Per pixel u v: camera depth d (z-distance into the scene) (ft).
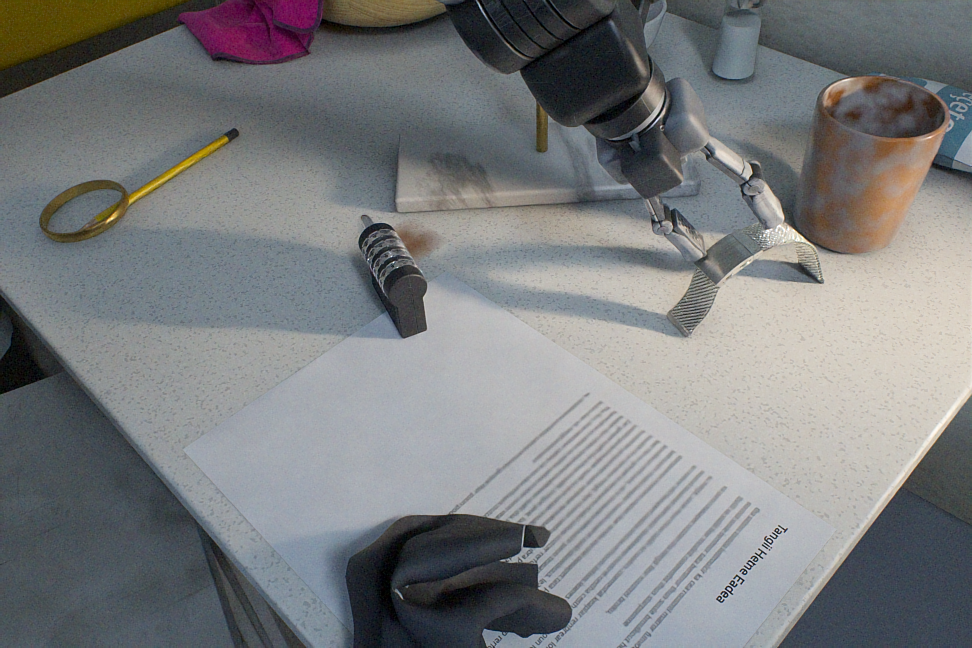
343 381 1.692
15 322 4.583
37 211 2.149
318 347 1.764
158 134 2.382
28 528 1.849
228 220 2.086
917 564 2.288
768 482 1.482
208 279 1.933
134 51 2.747
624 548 1.403
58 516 1.867
